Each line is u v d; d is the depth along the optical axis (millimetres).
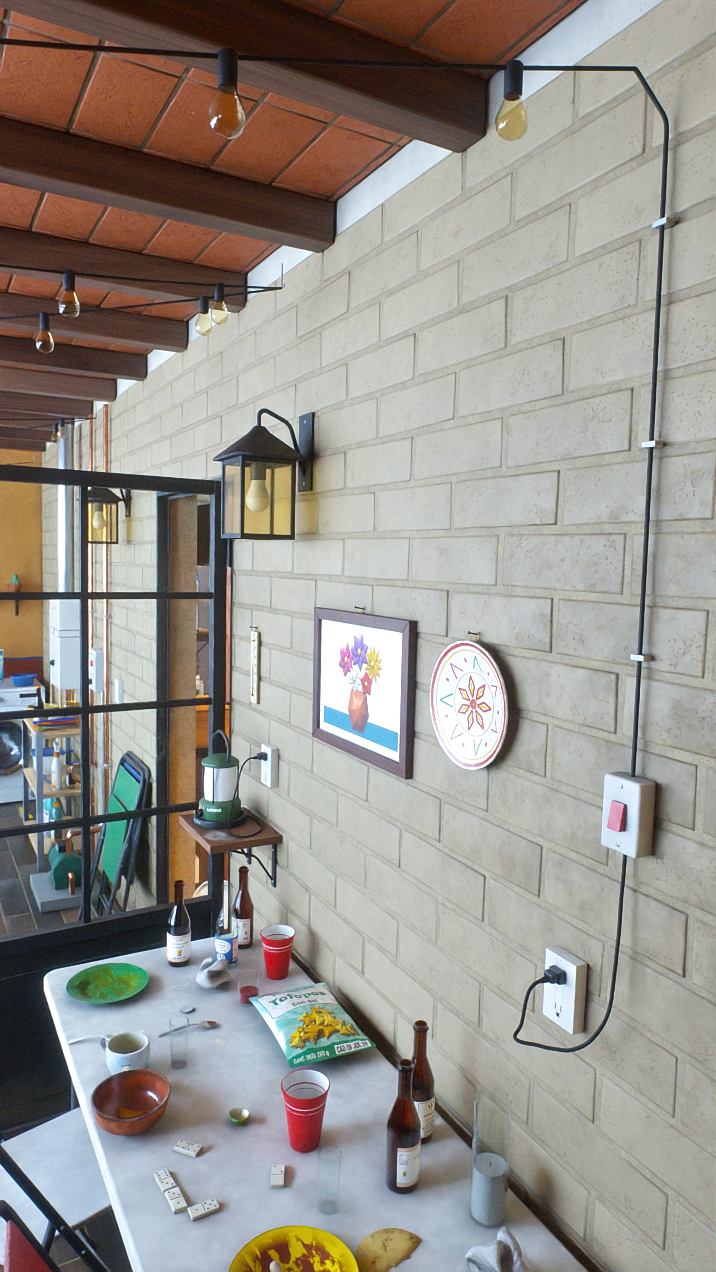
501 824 1475
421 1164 1475
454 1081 1617
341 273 1963
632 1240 1216
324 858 2110
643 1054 1192
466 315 1526
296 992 1965
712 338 1064
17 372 3842
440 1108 1661
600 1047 1268
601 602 1247
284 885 2342
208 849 2254
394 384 1758
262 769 2402
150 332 2958
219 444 2752
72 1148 1878
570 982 1286
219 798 2404
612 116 1201
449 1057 1636
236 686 2648
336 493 2012
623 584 1211
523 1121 1435
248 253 2327
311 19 1283
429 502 1651
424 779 1688
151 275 2360
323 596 2081
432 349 1626
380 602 1828
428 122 1419
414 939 1738
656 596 1157
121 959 2202
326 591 2066
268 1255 1257
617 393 1208
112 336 2895
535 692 1381
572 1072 1323
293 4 1266
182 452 3113
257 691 2468
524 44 1351
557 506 1329
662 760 1152
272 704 2391
